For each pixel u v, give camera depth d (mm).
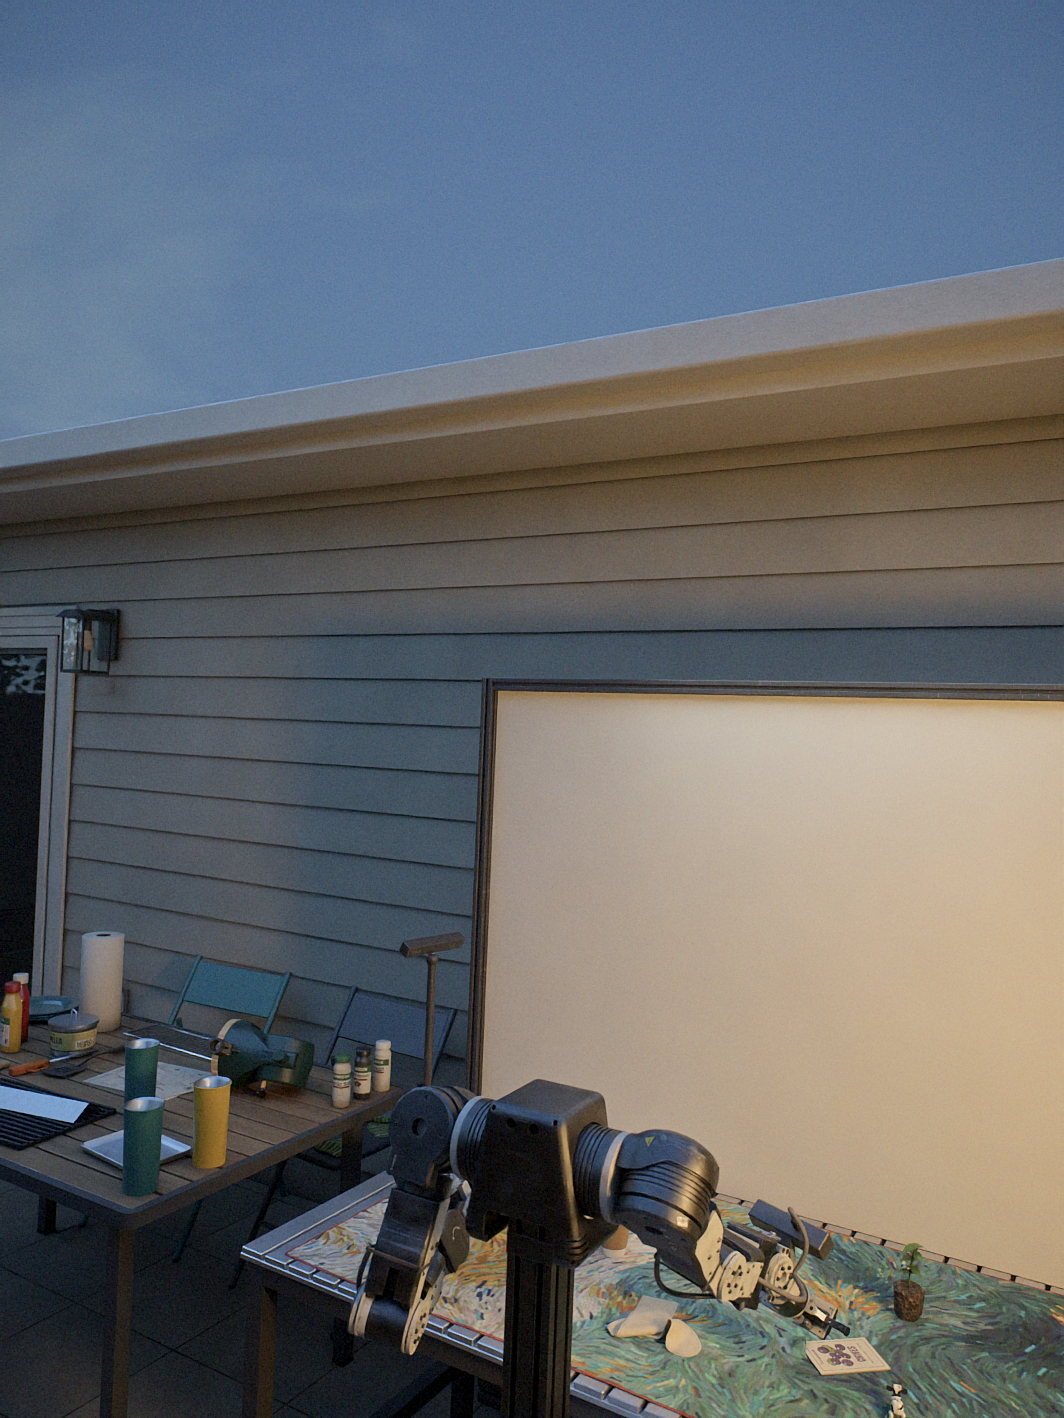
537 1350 1223
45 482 3894
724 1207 2131
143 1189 2092
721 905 2216
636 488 3137
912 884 2019
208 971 3792
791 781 2147
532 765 2466
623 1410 1502
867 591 2784
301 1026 3737
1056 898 1890
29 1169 2188
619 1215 1152
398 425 3066
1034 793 1914
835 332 2318
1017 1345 1680
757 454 2944
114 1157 2256
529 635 3311
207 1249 3312
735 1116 2186
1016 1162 1911
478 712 3391
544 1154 1182
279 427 3159
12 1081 2668
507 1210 1204
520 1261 1238
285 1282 1854
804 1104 2112
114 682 4301
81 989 3155
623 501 3154
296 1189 3719
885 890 2044
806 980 2118
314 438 3229
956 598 2670
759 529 2942
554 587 3270
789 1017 2134
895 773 2041
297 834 3766
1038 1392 1559
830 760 2107
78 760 4398
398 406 2928
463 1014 3392
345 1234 1953
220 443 3355
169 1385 2633
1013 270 2138
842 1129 2072
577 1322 1694
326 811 3710
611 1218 1168
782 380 2488
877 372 2377
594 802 2379
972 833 1966
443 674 3462
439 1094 1292
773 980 2153
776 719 2167
